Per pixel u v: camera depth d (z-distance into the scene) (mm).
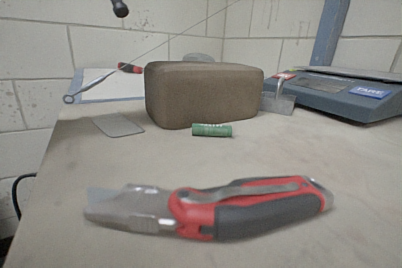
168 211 113
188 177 166
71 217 122
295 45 704
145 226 109
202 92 252
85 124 257
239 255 106
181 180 162
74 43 769
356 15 536
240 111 295
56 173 161
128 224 120
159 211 113
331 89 354
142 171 170
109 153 194
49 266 95
